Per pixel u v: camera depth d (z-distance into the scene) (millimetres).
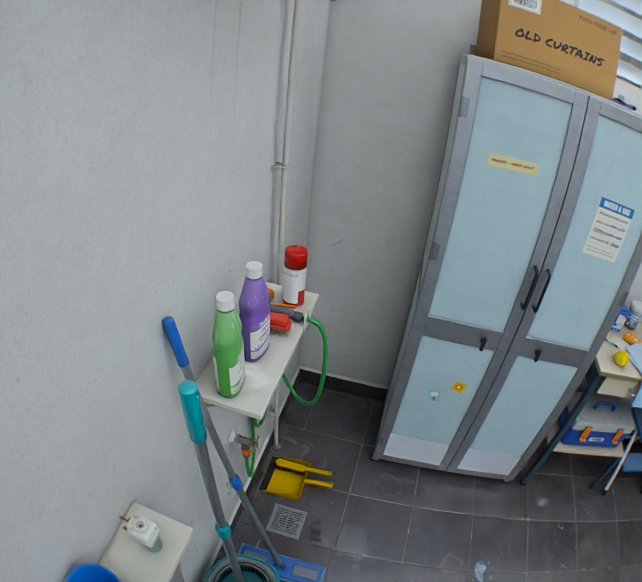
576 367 1345
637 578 1172
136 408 721
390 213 1703
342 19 1332
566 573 1319
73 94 405
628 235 1050
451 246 1248
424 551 1508
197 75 675
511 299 1283
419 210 1663
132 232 620
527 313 1283
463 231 1213
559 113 948
